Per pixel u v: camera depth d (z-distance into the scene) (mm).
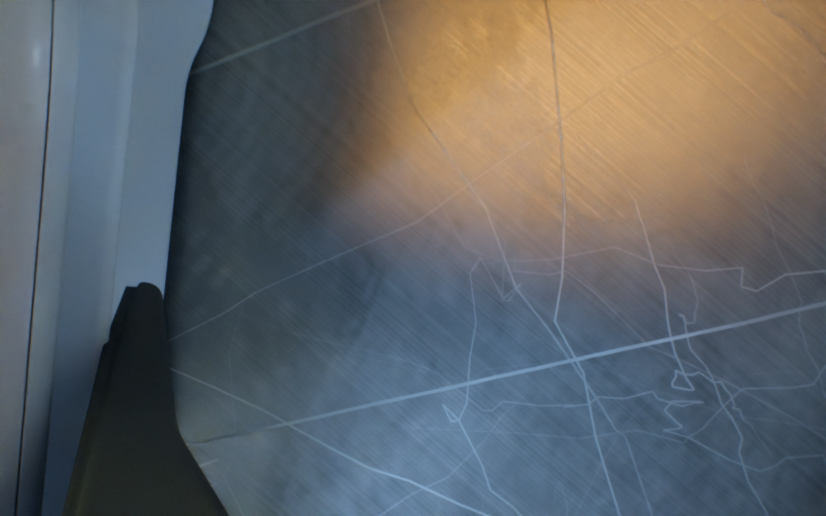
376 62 185
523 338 189
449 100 184
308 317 194
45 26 129
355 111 187
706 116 178
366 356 193
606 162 182
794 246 179
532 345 189
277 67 187
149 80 182
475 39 182
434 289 190
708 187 180
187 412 200
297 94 188
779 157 177
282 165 190
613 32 178
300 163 190
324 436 197
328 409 196
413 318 191
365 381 194
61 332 147
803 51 174
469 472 194
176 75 185
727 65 176
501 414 191
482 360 190
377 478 197
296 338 195
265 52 187
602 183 182
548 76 181
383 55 184
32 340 135
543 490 192
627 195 182
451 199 187
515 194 185
